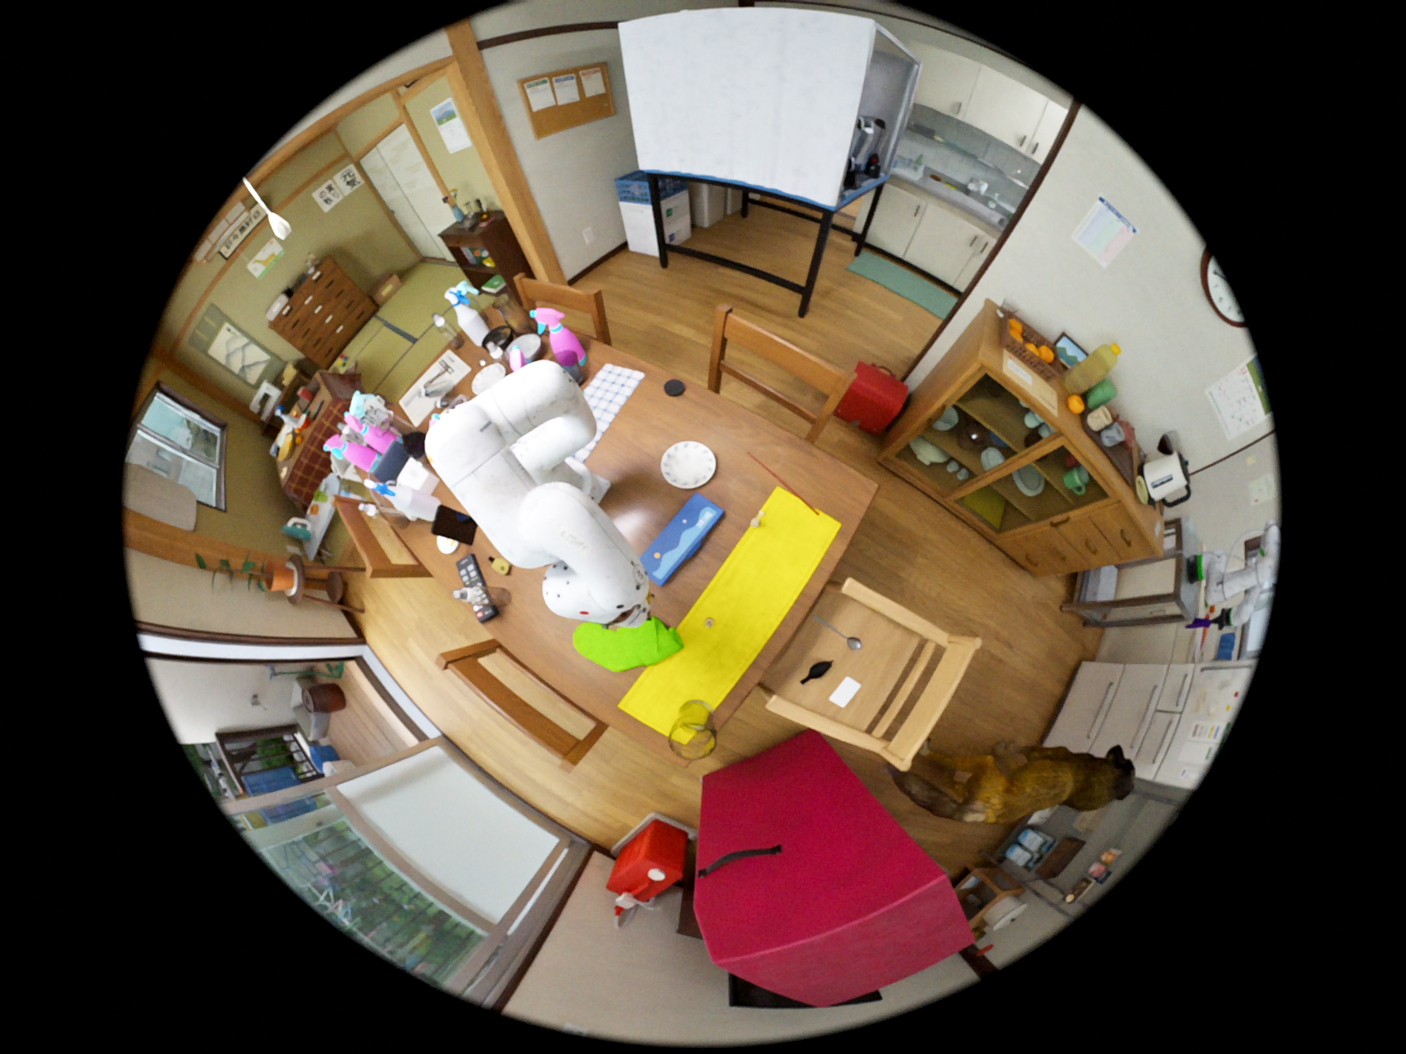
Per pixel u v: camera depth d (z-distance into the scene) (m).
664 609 0.741
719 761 1.223
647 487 0.815
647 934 0.542
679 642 0.716
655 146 0.997
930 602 1.375
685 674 0.701
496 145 0.736
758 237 2.083
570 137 0.971
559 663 0.711
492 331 0.912
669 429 0.853
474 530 0.788
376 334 2.067
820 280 1.923
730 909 0.353
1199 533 0.637
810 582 0.748
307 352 1.650
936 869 0.255
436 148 0.769
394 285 2.187
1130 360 0.462
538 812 1.123
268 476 1.387
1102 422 0.561
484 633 1.389
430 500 0.767
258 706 0.689
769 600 0.739
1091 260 0.348
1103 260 0.309
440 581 0.764
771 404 1.651
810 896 0.330
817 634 0.883
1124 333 0.421
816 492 0.801
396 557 1.493
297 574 0.943
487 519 0.309
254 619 0.634
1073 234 0.331
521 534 0.316
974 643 0.596
